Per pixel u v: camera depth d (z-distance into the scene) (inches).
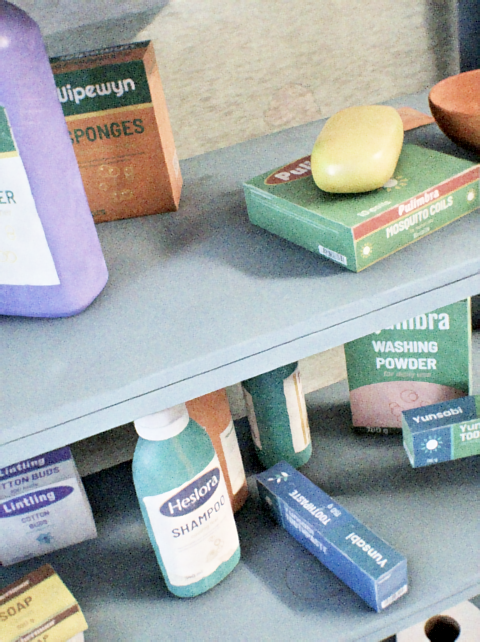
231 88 31.59
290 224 23.95
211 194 28.23
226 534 29.59
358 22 32.15
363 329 21.68
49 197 21.10
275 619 28.62
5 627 26.66
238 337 20.70
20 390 20.33
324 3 31.30
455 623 37.52
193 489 27.61
